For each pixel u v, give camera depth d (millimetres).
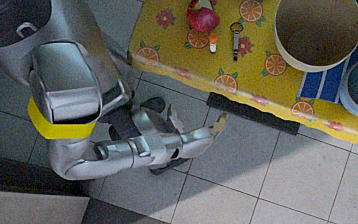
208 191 1584
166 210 1572
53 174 1297
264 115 1601
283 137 1611
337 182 1617
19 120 1550
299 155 1612
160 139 758
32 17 448
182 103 1590
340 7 783
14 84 1554
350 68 793
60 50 463
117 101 821
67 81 463
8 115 1548
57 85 457
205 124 1593
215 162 1590
